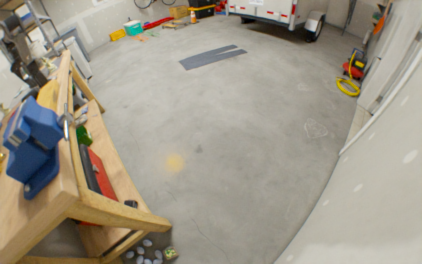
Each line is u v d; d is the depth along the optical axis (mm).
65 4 2462
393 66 851
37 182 197
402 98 430
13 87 714
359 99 1368
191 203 996
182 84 1845
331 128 1247
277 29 3040
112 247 805
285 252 704
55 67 705
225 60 2133
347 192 577
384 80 1002
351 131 1195
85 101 1702
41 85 524
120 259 746
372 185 405
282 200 941
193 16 3620
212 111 1507
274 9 1993
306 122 1320
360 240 281
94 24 3468
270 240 794
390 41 850
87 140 1045
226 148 1240
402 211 194
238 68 1965
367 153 599
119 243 827
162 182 1107
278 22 2148
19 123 146
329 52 2262
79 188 320
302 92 1582
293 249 653
